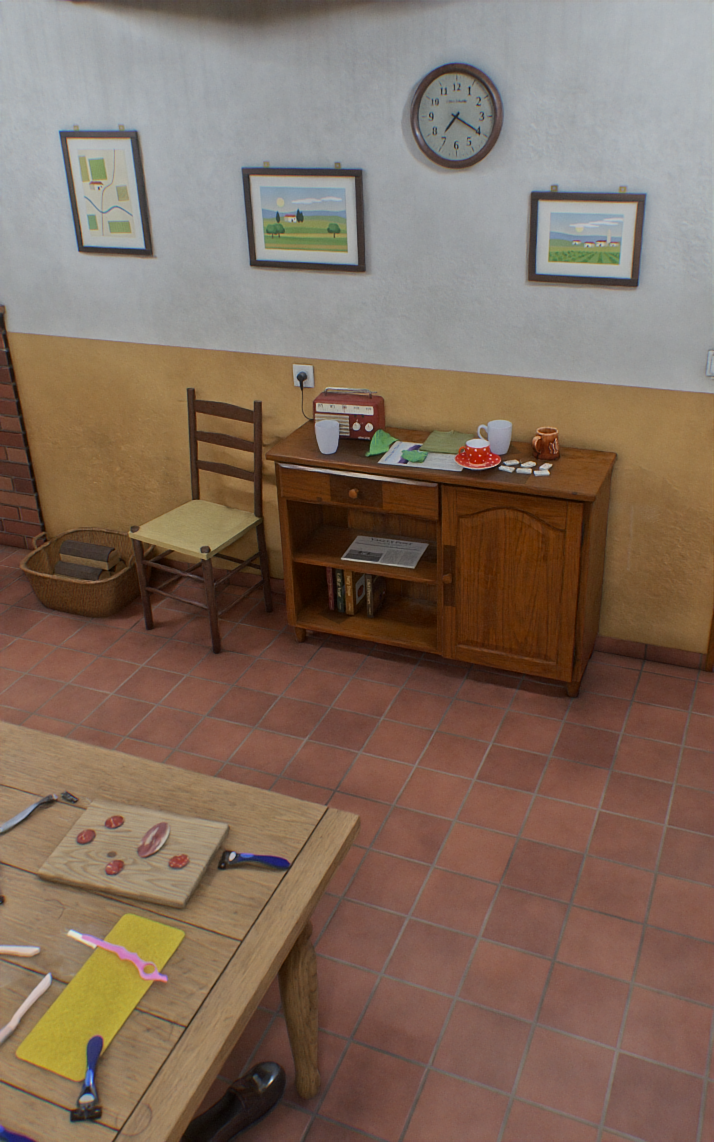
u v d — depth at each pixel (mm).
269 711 3591
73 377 4280
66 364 4264
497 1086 2288
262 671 3819
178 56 3486
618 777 3211
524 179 3217
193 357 4000
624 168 3089
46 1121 1447
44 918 1784
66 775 2131
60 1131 1433
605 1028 2411
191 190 3688
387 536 3950
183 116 3575
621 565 3669
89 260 3993
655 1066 2318
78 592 4136
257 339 3852
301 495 3618
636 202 3109
